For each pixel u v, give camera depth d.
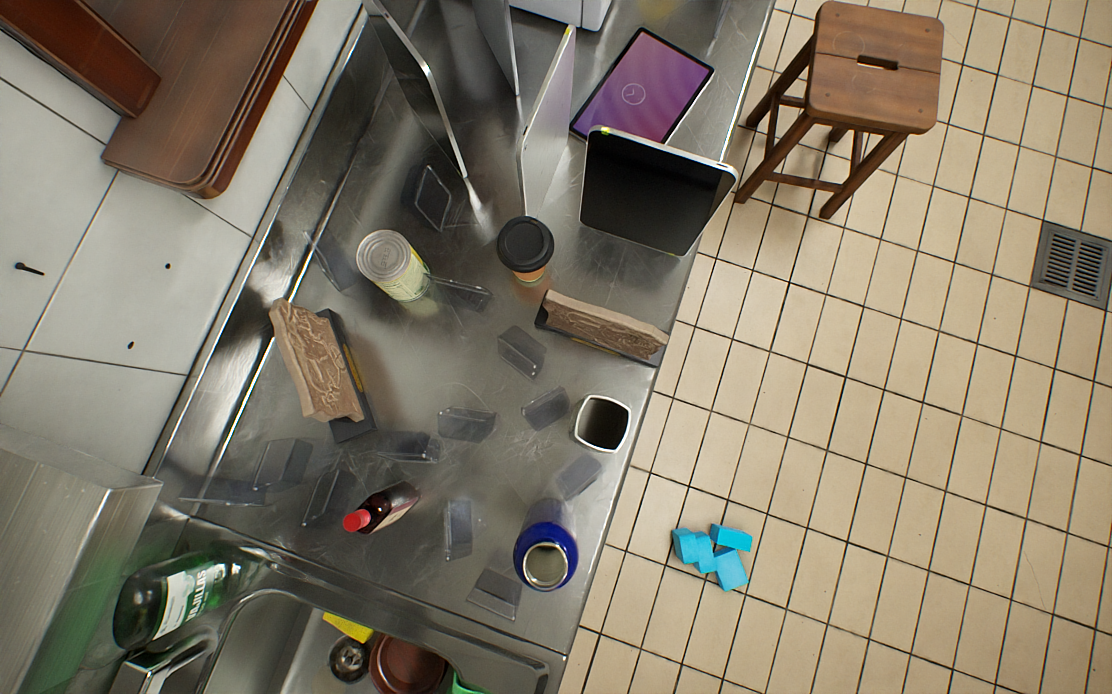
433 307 0.776
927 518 1.543
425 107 0.708
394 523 0.724
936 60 1.238
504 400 0.752
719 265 1.674
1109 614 1.499
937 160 1.736
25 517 0.287
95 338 0.514
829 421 1.591
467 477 0.734
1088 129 1.755
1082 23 1.825
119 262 0.512
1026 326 1.641
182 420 0.647
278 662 0.897
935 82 1.228
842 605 1.503
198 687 0.696
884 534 1.536
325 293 0.779
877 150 1.361
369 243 0.688
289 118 0.676
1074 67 1.796
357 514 0.556
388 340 0.767
